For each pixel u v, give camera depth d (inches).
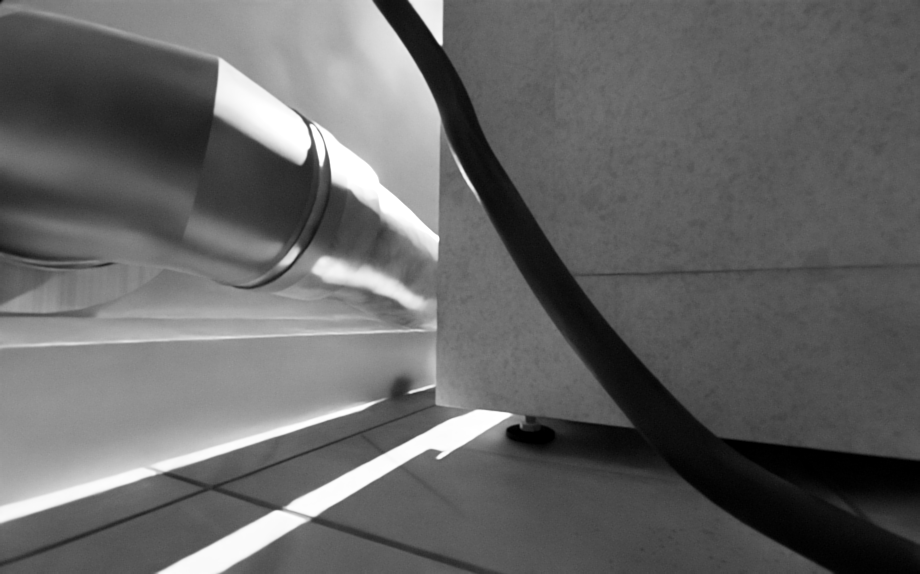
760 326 8.51
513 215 7.35
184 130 6.12
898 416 7.53
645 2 9.70
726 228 8.79
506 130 11.20
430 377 21.63
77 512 7.31
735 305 8.72
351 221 9.17
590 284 10.06
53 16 6.23
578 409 10.05
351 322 16.41
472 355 11.35
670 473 9.61
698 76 9.14
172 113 6.08
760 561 6.10
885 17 7.76
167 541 6.43
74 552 6.07
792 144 8.34
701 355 8.96
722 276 8.85
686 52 9.27
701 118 9.08
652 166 9.48
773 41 8.56
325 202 8.43
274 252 8.07
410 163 20.85
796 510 4.74
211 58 6.89
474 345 11.34
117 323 9.23
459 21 12.01
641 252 9.51
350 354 16.03
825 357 8.03
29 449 7.75
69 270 8.60
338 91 16.12
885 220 7.67
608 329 6.52
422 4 21.98
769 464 10.28
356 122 17.10
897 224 7.59
